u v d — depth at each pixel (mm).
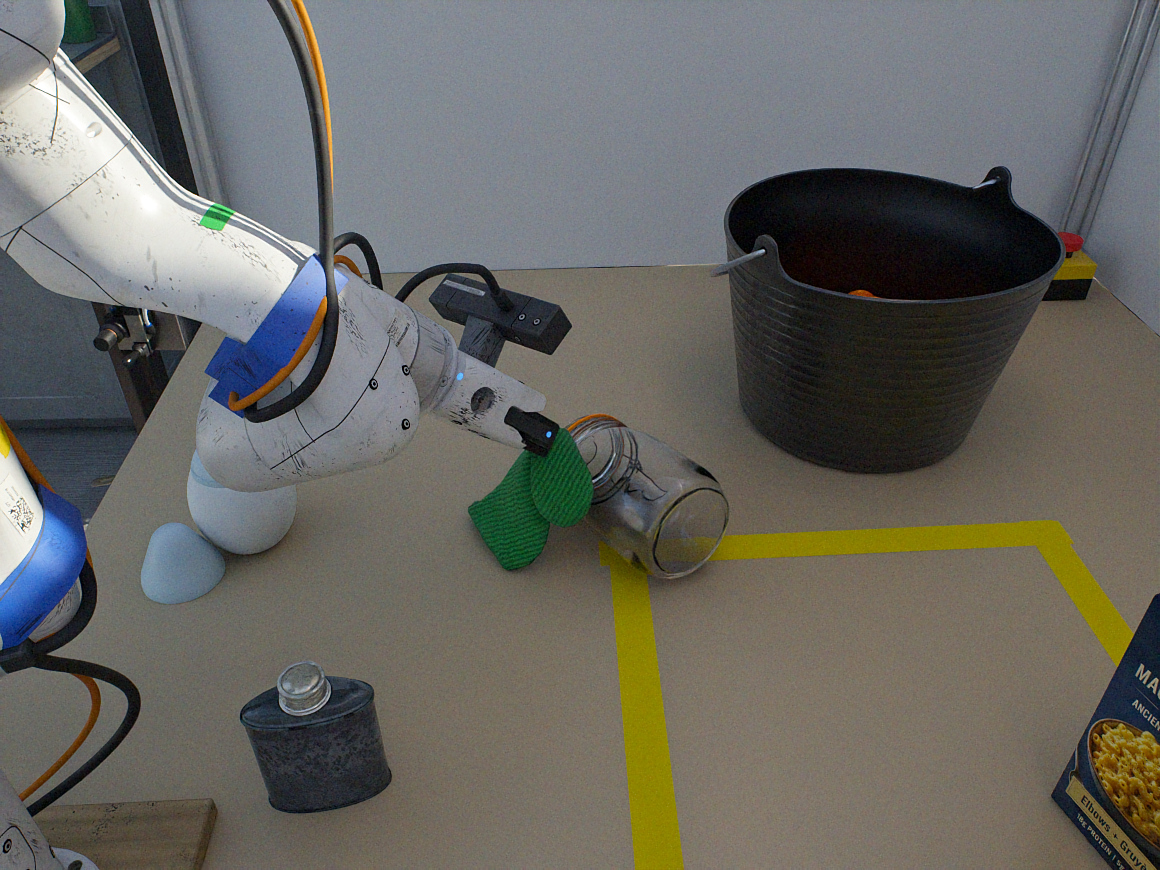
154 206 451
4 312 2133
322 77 459
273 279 462
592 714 729
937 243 1068
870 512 923
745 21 1180
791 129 1265
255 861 632
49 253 435
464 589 839
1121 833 608
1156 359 1156
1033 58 1226
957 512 922
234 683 755
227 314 450
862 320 831
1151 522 909
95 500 2150
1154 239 1206
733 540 890
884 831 648
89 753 702
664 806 664
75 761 696
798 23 1185
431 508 931
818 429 942
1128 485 956
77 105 426
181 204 464
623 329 1223
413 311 632
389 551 880
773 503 935
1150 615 551
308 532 902
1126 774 592
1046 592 833
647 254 1365
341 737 623
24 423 2375
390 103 1217
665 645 785
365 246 599
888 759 695
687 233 1348
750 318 930
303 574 856
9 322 2149
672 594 833
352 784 655
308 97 451
